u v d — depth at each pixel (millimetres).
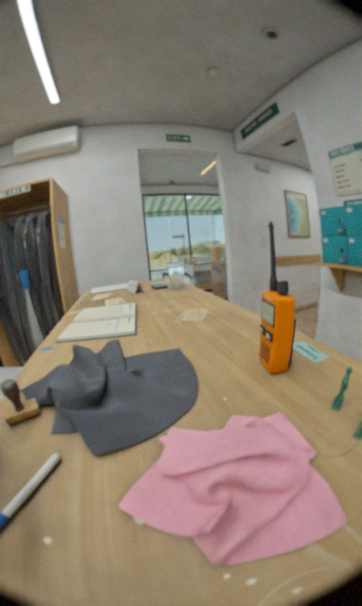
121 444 185
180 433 186
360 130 705
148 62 997
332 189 1208
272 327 280
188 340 461
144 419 227
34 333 2267
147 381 279
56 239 1612
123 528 91
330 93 742
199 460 137
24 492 102
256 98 1458
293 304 260
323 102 865
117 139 2041
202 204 6534
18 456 153
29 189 1442
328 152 1089
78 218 2149
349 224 976
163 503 116
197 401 260
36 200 1909
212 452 141
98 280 2331
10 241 1763
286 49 605
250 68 989
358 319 1180
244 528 72
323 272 1517
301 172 2635
